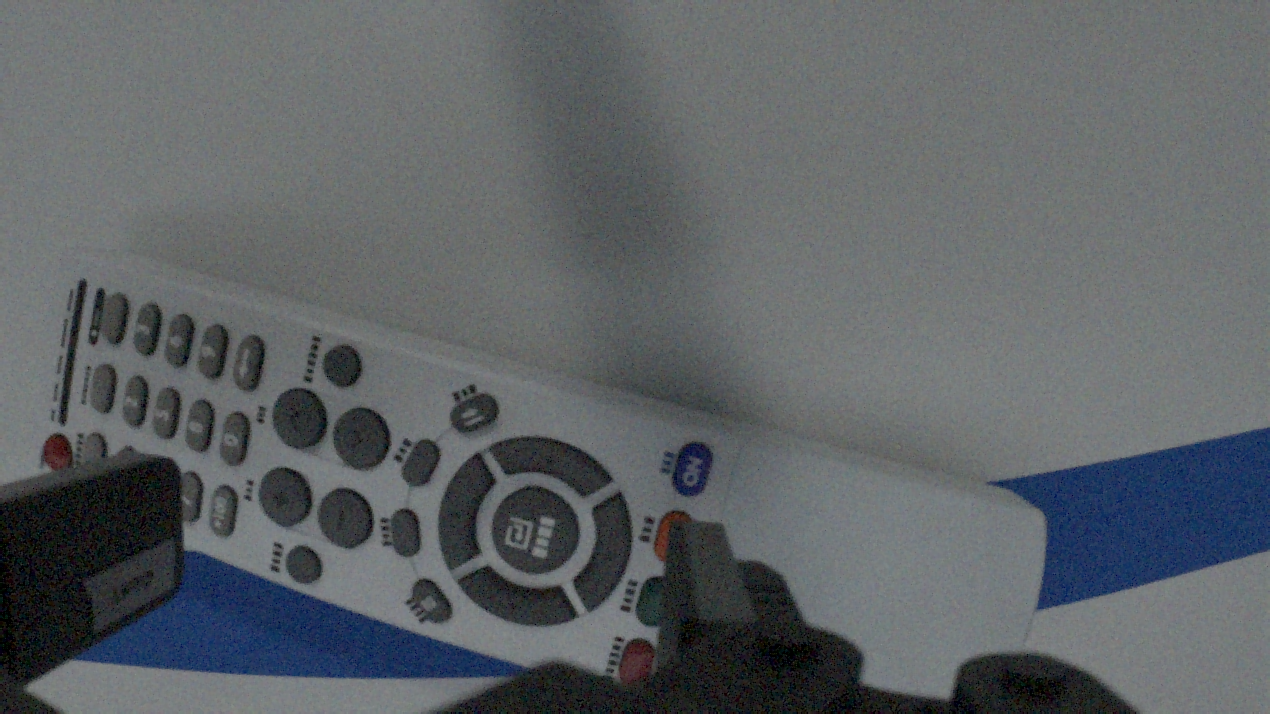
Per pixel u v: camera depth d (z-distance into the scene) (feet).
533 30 0.505
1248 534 0.483
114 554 0.280
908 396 0.499
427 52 0.509
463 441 0.428
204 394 0.437
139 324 0.432
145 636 0.538
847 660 0.176
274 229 0.520
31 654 0.223
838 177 0.496
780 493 0.420
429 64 0.510
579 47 0.503
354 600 0.436
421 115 0.511
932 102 0.491
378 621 0.524
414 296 0.516
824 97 0.495
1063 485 0.493
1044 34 0.483
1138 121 0.481
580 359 0.510
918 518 0.418
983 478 0.497
